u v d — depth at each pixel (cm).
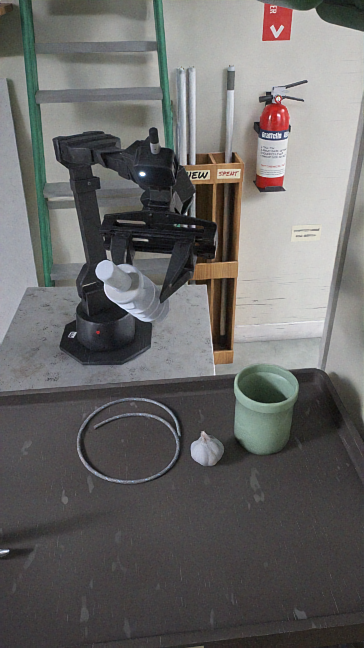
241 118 199.9
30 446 85.6
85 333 115.7
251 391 86.3
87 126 195.6
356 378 89.0
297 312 252.7
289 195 219.2
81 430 87.8
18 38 177.6
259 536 71.8
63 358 116.2
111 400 94.4
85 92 172.1
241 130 202.4
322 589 65.6
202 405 93.2
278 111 189.1
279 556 69.4
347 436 85.2
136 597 65.0
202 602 64.4
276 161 197.9
